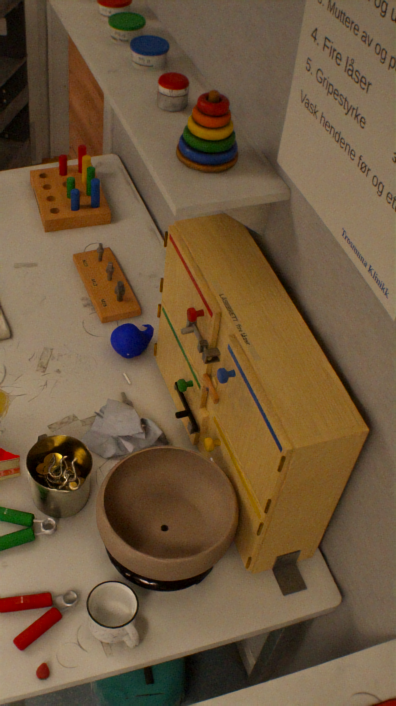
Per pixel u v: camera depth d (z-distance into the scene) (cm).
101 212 215.9
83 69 424.1
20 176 232.9
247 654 216.3
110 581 144.3
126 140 232.8
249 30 141.0
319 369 133.0
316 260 137.6
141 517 154.1
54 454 162.8
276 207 148.2
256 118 147.5
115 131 241.9
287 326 139.1
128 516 154.2
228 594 151.3
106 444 171.9
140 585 148.6
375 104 108.7
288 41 128.3
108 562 155.5
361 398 132.3
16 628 146.7
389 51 101.9
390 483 128.0
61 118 355.4
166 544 150.5
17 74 292.3
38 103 341.3
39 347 190.3
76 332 193.4
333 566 155.2
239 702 124.1
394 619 134.3
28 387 182.7
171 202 138.5
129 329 183.5
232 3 144.8
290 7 124.6
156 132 151.7
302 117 130.1
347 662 128.0
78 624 147.4
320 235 134.2
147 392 182.0
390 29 100.2
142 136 150.8
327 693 124.7
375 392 127.4
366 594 143.3
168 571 139.0
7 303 199.5
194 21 164.3
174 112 156.5
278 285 145.6
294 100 131.2
